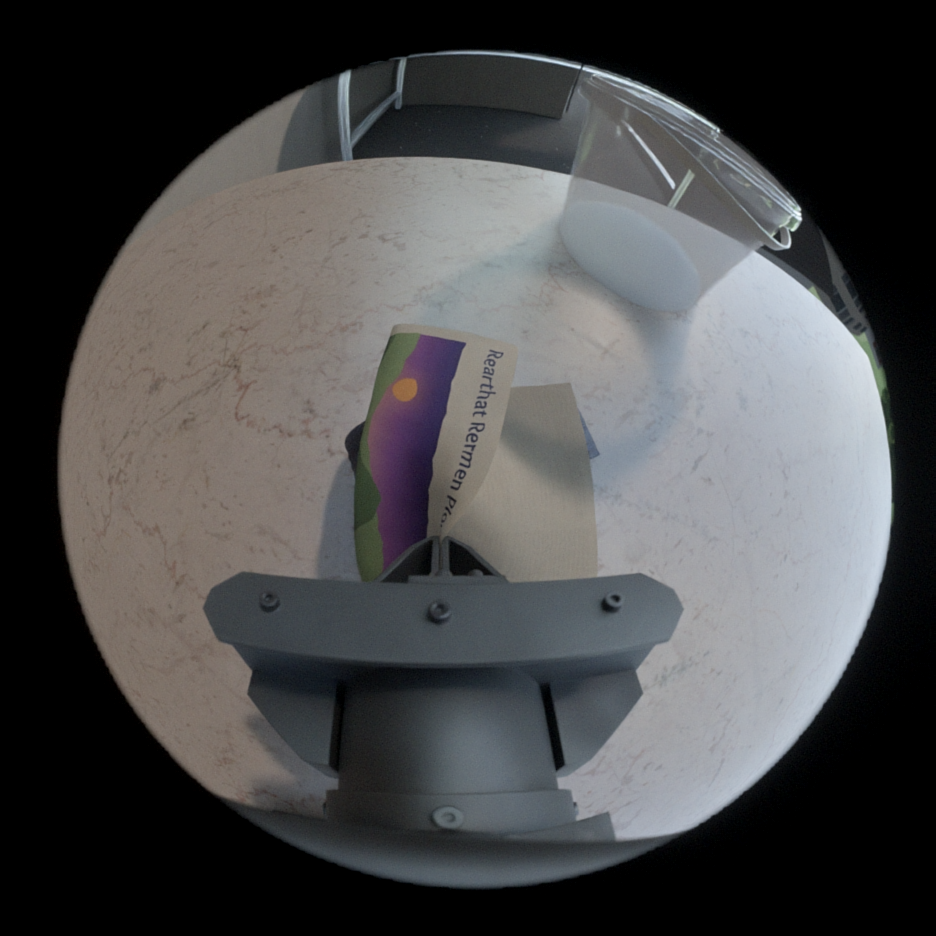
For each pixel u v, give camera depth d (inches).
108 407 8.21
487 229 11.13
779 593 9.21
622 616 2.93
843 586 9.65
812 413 11.30
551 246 11.22
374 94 45.62
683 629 8.67
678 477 9.67
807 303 13.74
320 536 8.35
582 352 10.24
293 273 10.01
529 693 3.24
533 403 9.51
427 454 6.06
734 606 8.96
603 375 10.14
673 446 9.88
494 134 57.78
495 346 6.39
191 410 8.64
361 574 6.75
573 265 11.10
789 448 10.58
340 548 8.35
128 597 6.99
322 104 29.48
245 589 2.85
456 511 5.62
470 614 2.94
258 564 8.00
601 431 9.71
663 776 7.43
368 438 6.05
